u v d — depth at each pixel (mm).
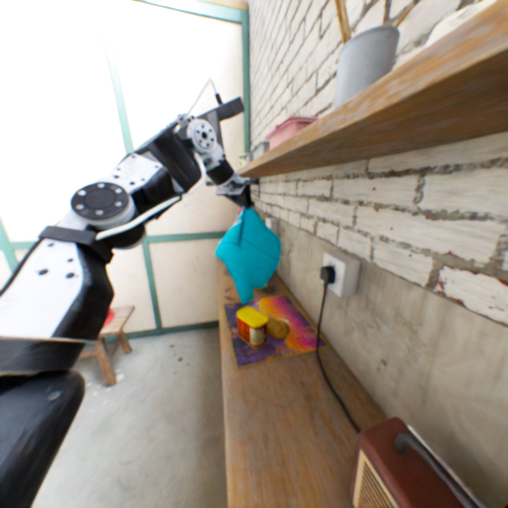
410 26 329
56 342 176
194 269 1779
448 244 287
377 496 249
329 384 467
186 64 1370
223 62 1410
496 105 151
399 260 363
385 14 372
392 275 375
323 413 415
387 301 389
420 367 336
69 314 179
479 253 257
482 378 263
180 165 318
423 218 317
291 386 469
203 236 1701
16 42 1197
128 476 991
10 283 182
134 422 1192
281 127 455
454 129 206
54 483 986
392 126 188
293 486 321
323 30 554
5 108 1257
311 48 617
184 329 1904
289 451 359
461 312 275
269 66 1019
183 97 1415
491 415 259
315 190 645
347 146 278
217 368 1521
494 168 241
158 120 1420
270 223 1012
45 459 148
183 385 1394
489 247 248
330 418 407
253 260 531
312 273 693
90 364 1576
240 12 1349
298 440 373
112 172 254
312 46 611
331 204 563
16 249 1446
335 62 509
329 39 530
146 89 1360
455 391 292
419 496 225
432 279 310
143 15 1268
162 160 294
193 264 1764
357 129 196
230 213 1712
